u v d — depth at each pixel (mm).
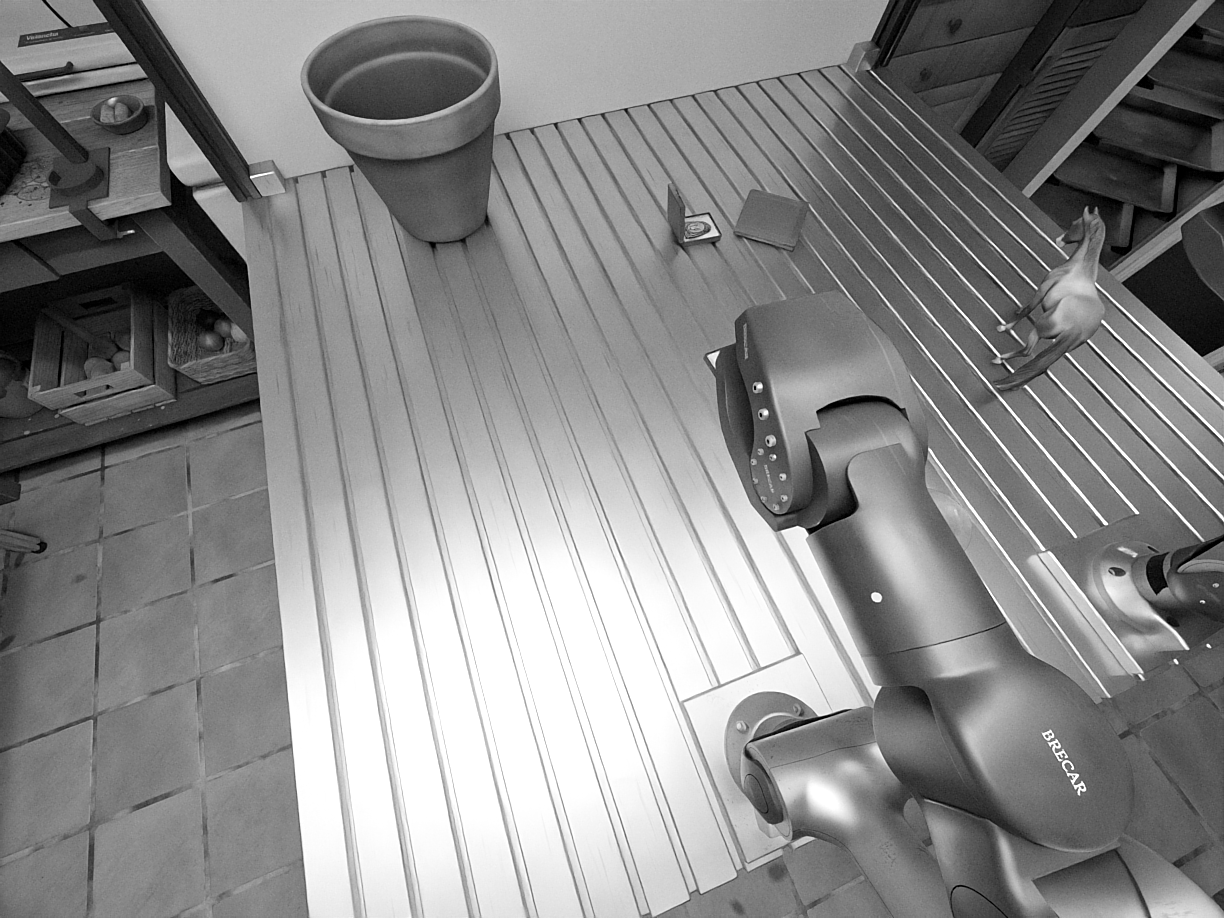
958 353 694
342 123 563
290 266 743
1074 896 177
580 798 461
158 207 919
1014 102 1665
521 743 479
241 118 735
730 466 609
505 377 662
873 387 252
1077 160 1611
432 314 707
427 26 654
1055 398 657
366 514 577
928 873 284
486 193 736
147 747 1227
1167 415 648
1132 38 1386
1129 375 675
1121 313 728
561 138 901
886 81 970
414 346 682
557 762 473
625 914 426
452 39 659
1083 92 1531
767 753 359
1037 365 586
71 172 910
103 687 1284
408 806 457
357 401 643
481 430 627
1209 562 433
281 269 740
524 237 792
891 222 799
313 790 461
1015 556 565
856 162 865
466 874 445
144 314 1458
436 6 698
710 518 580
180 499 1507
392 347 689
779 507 265
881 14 933
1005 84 1661
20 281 975
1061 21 1479
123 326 1568
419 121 555
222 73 683
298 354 674
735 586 546
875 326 261
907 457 240
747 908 1107
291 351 677
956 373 673
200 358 1459
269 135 766
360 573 558
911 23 1346
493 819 453
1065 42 1512
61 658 1312
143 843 1145
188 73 667
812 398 248
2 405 1366
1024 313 663
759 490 284
